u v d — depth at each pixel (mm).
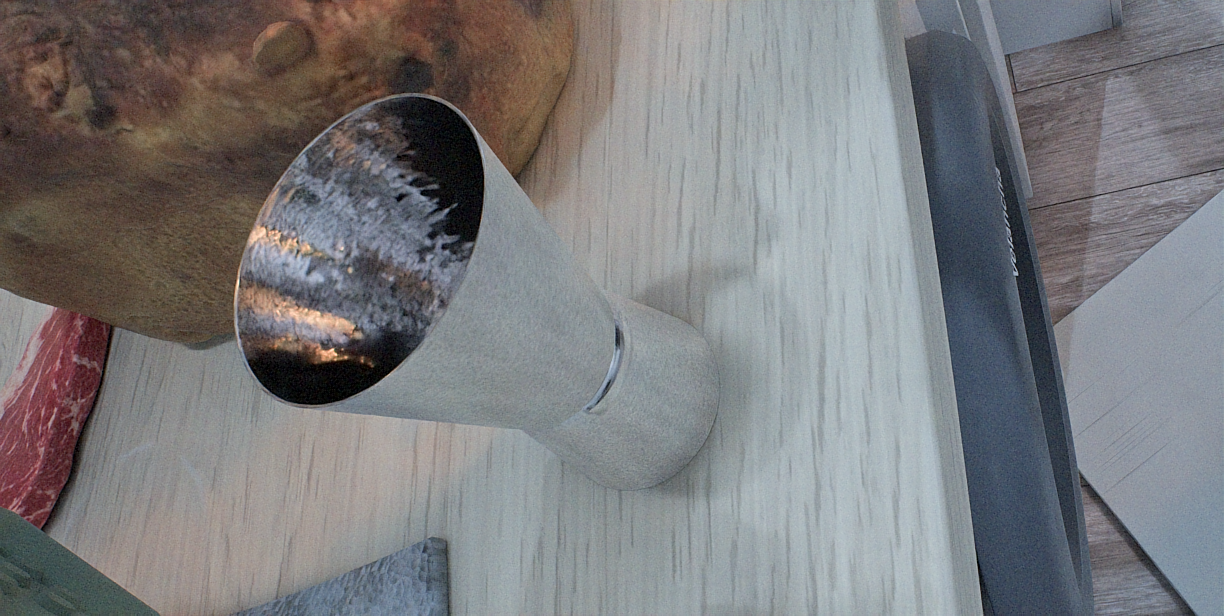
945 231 448
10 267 192
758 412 179
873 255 181
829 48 202
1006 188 751
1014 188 756
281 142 171
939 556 158
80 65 159
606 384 156
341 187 137
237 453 229
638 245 202
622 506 183
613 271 203
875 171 187
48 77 160
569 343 139
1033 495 445
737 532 172
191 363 248
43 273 196
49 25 160
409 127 132
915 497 162
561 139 222
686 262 196
